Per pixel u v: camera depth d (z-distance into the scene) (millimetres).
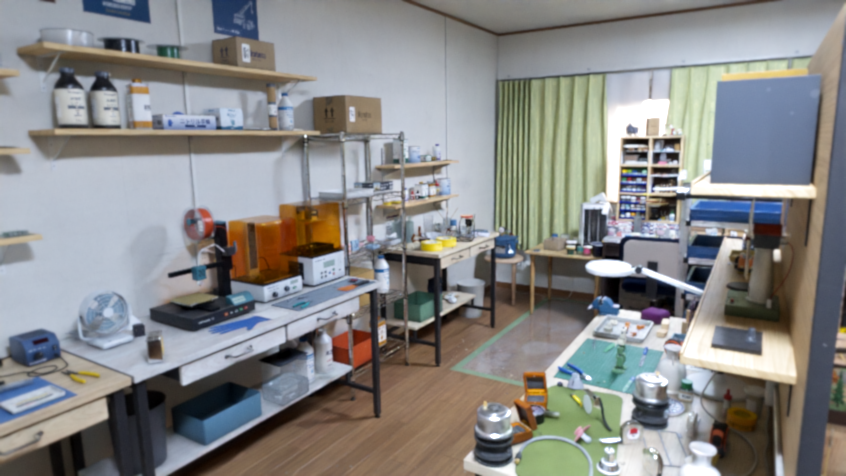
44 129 1774
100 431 2134
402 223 3345
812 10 3724
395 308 3688
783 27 3824
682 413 1419
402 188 3306
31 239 1740
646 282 3631
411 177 3896
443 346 3819
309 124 2985
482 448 1218
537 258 5076
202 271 2128
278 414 2901
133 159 2164
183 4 2296
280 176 2833
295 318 2237
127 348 1889
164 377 2353
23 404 1476
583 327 4153
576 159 4657
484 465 1204
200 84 2394
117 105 1956
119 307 1967
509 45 4903
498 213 5114
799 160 846
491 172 5046
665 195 4041
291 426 2776
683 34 4158
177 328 2086
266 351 2842
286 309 2301
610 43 4446
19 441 1425
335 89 3142
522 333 4048
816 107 825
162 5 2218
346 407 2964
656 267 3583
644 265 3632
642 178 4256
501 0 3761
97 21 2010
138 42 1999
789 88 839
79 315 1874
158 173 2258
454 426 2748
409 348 3793
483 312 4556
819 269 675
